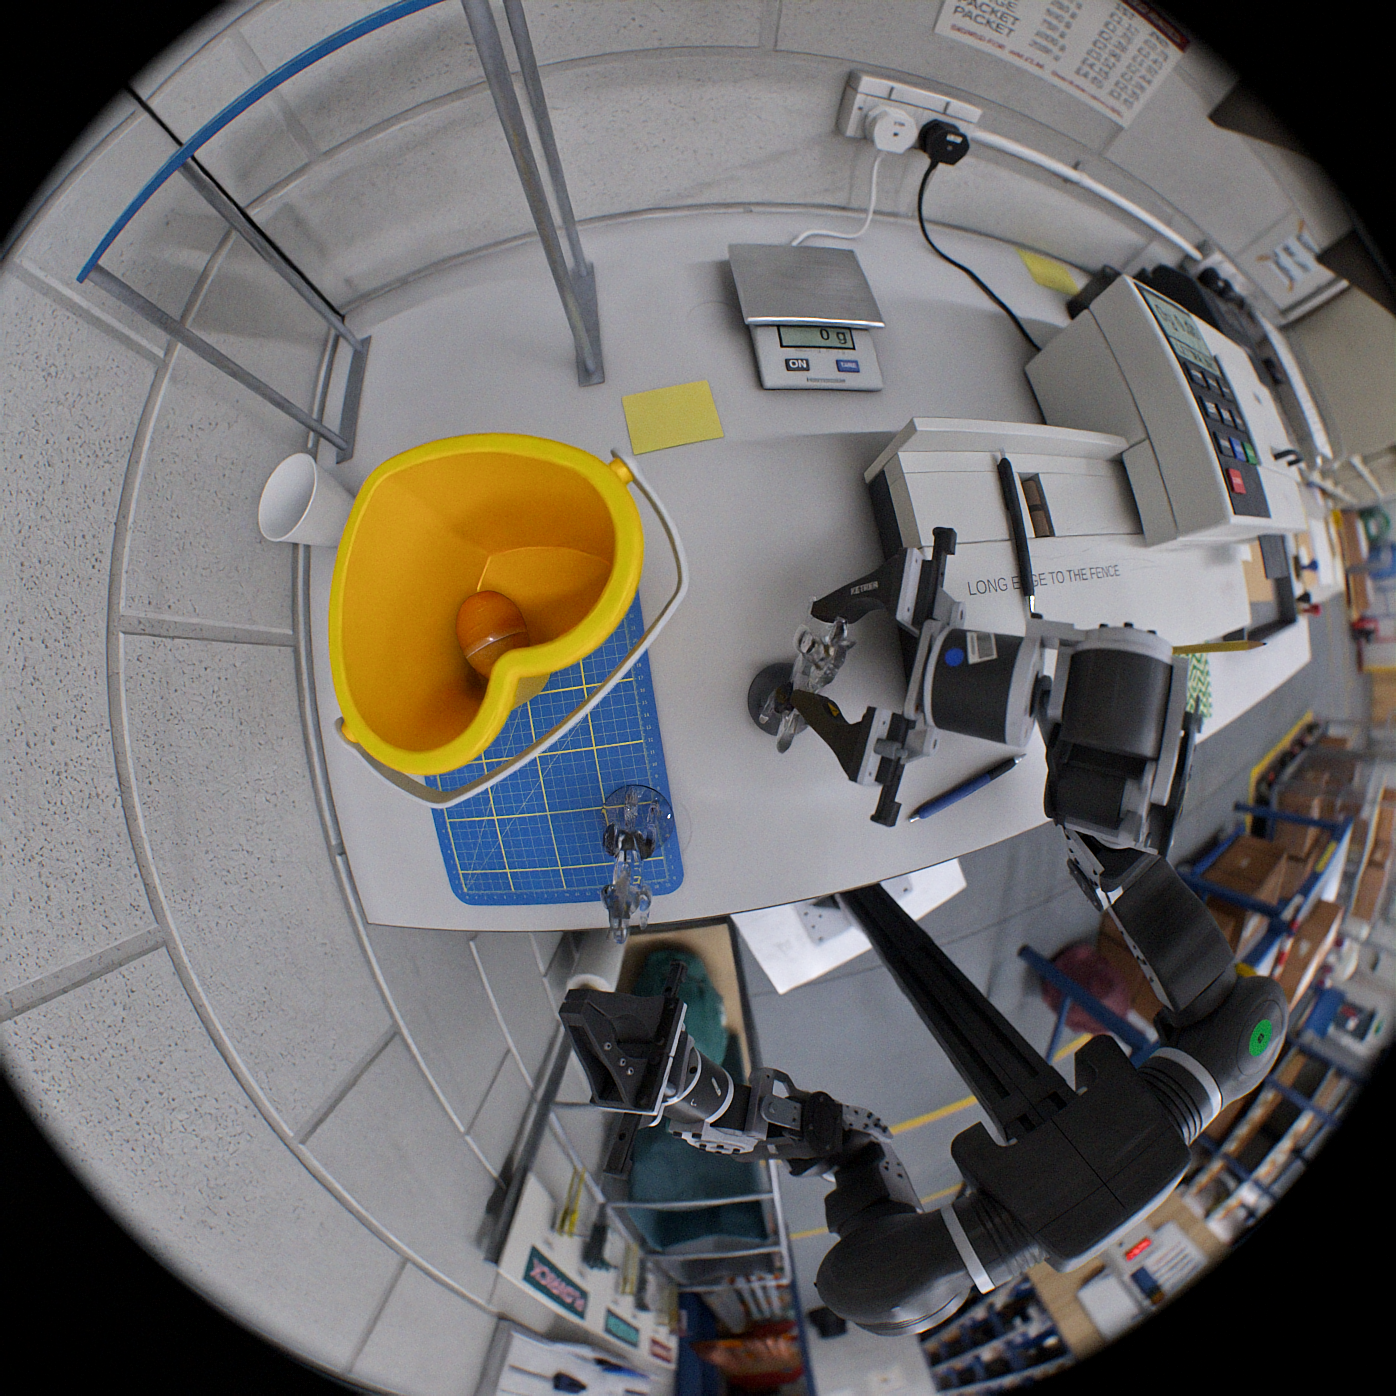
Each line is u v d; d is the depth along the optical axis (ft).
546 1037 2.346
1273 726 4.145
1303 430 0.910
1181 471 0.727
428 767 0.693
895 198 1.187
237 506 0.939
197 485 0.758
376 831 1.217
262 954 0.752
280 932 0.856
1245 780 4.114
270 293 0.863
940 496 1.004
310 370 1.211
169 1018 0.348
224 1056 0.447
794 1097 0.865
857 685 1.234
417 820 1.219
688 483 1.253
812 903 2.523
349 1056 0.877
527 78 0.449
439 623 1.052
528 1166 1.290
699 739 1.229
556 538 1.157
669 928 3.994
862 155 0.981
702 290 1.280
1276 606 1.235
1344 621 4.243
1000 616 0.994
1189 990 0.446
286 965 0.823
